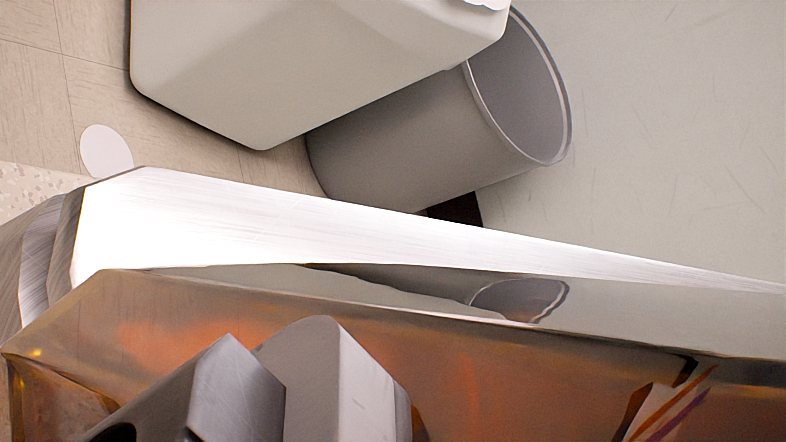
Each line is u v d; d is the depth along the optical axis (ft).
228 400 0.260
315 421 0.265
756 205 6.945
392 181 7.232
